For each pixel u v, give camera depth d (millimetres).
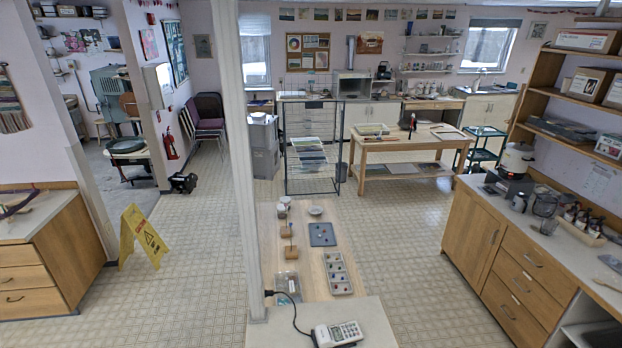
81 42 4934
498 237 2222
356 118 5510
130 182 4305
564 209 2075
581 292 1650
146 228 2810
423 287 2684
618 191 1948
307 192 4116
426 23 5488
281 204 2320
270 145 4210
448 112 6269
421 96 5846
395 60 5730
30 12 1970
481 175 2649
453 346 2203
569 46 2015
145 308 2458
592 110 2086
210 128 4649
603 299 1485
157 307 2468
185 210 3702
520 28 5744
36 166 2332
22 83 2053
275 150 4439
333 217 2340
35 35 2003
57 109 2172
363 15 5294
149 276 2760
